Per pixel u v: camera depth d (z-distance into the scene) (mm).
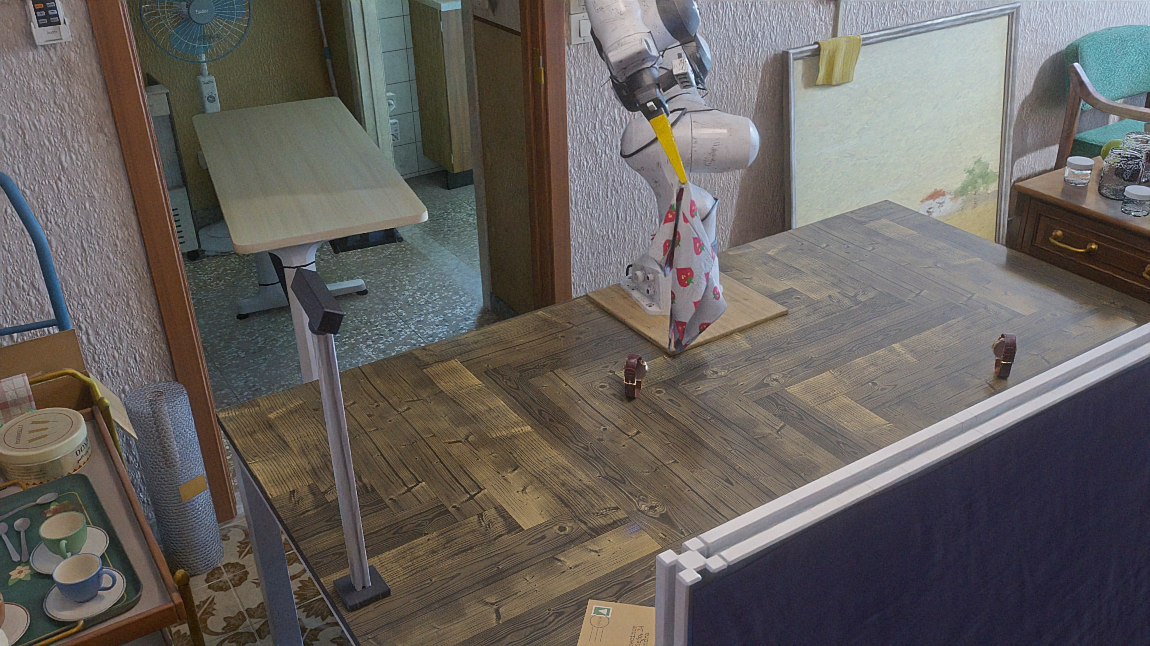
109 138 2306
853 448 1690
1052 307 2093
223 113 3585
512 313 3712
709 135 1920
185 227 4219
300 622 2500
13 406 1938
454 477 1648
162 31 4251
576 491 1609
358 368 1949
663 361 1945
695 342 1983
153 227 2421
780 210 3555
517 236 3537
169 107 4004
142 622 1526
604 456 1687
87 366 2478
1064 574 840
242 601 2567
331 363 1251
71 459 1854
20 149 2218
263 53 4504
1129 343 800
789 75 3263
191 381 2621
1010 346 1825
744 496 1589
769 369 1911
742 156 1934
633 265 2166
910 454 689
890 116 3584
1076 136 4036
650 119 1715
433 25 4604
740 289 2172
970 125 3818
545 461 1679
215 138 3349
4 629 1521
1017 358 1924
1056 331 2008
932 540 697
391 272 4183
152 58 4271
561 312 2124
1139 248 2193
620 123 3046
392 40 4796
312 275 1249
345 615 1389
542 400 1838
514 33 3173
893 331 2023
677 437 1729
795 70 3300
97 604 1561
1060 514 794
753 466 1655
